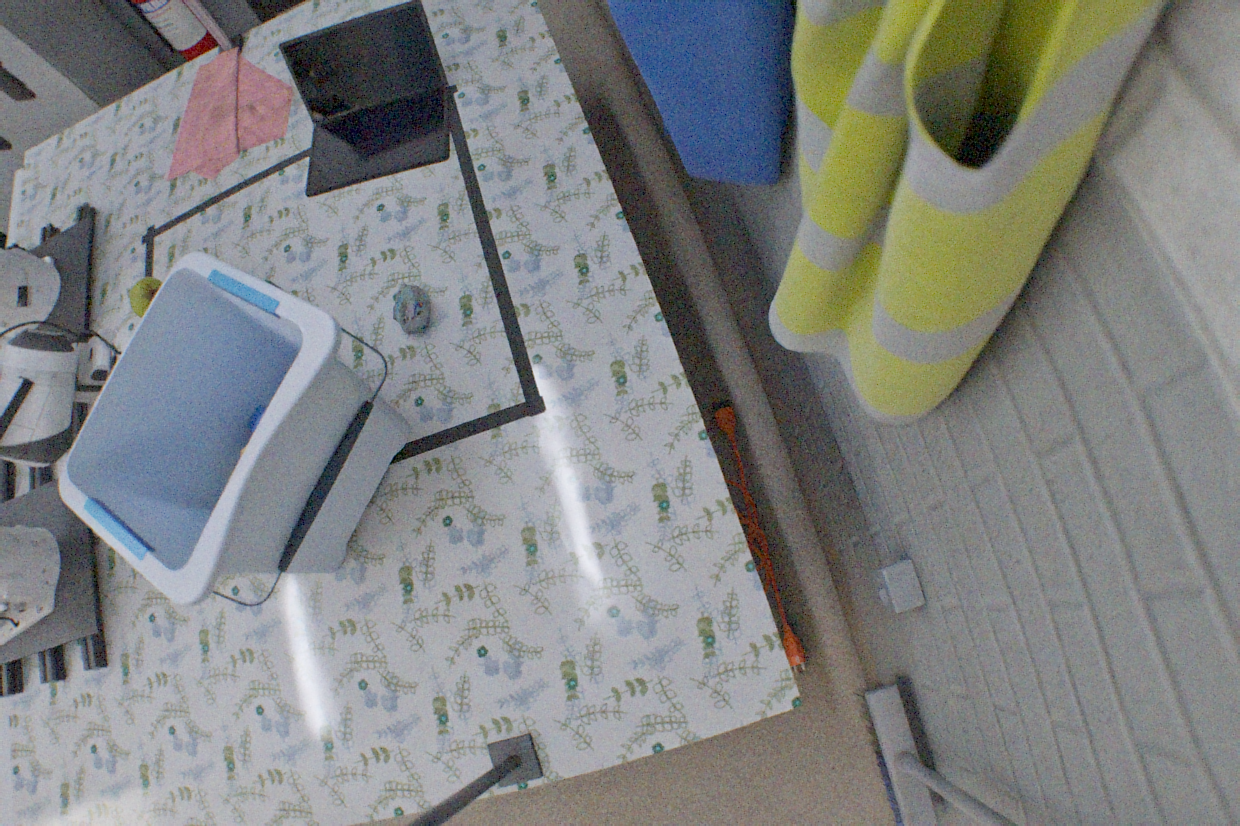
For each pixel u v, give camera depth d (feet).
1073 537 1.585
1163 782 1.355
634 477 2.957
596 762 2.661
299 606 2.991
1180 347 1.028
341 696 2.856
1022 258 1.230
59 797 2.875
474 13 3.868
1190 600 1.156
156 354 2.328
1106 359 1.264
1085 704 1.676
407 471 3.096
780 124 2.624
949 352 1.545
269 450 2.031
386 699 2.831
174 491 2.663
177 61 6.454
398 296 3.187
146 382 2.332
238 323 2.664
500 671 2.808
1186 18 0.797
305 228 3.561
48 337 2.368
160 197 3.843
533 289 3.258
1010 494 1.895
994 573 2.148
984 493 2.078
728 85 2.437
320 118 3.723
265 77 3.993
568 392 3.097
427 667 2.848
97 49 5.292
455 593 2.920
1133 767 1.472
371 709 2.826
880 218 1.735
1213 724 1.152
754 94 2.443
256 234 3.608
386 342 3.289
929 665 3.141
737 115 2.583
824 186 1.483
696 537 2.857
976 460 2.074
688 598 2.795
